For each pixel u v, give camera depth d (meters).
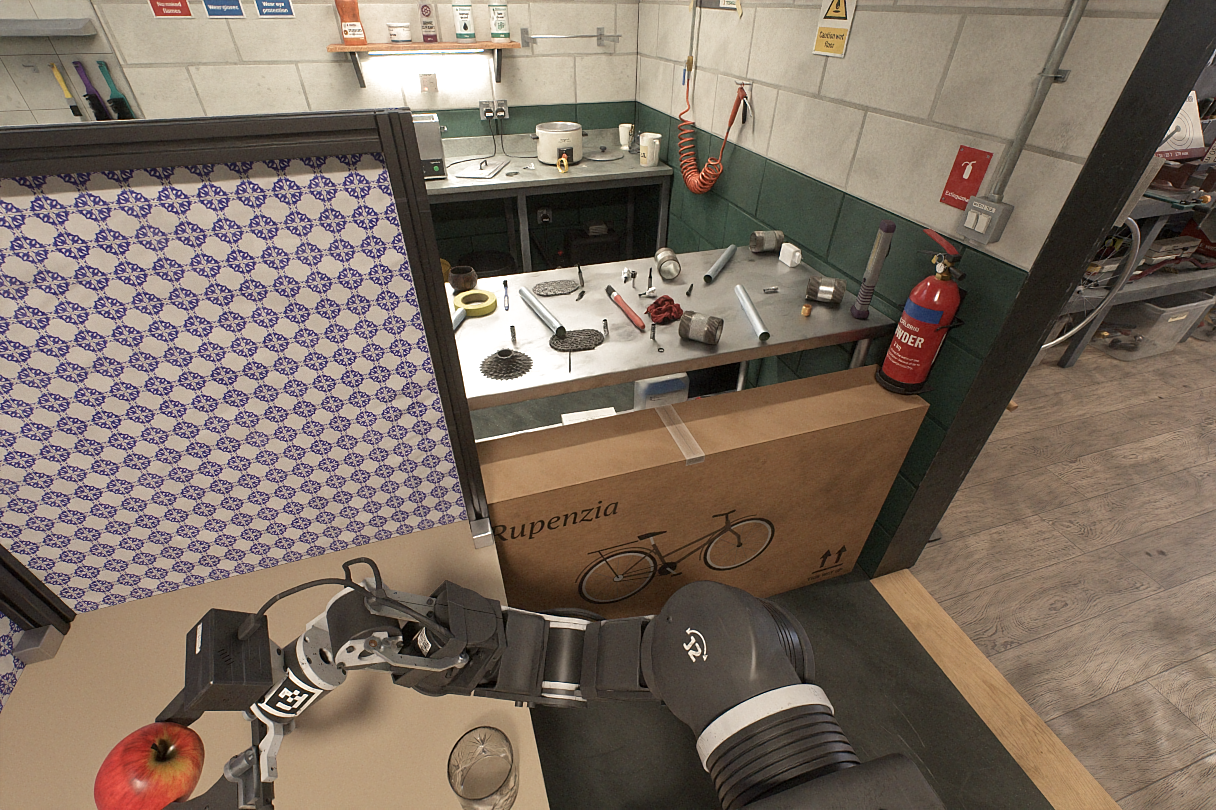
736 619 0.395
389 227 0.706
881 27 1.394
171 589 0.935
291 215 0.662
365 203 0.681
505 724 0.767
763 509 1.459
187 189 0.614
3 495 0.749
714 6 2.103
